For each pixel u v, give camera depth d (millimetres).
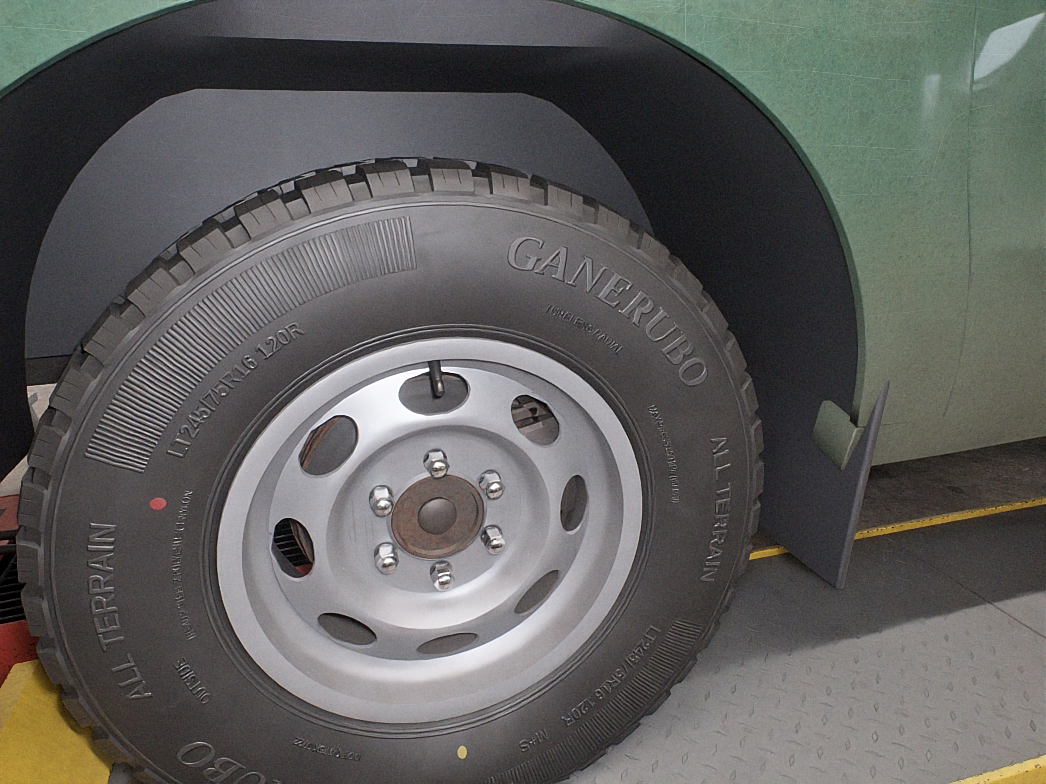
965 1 636
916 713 961
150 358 561
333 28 529
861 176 655
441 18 542
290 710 715
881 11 612
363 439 687
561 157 1044
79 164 848
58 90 586
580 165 1056
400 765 758
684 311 692
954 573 1273
